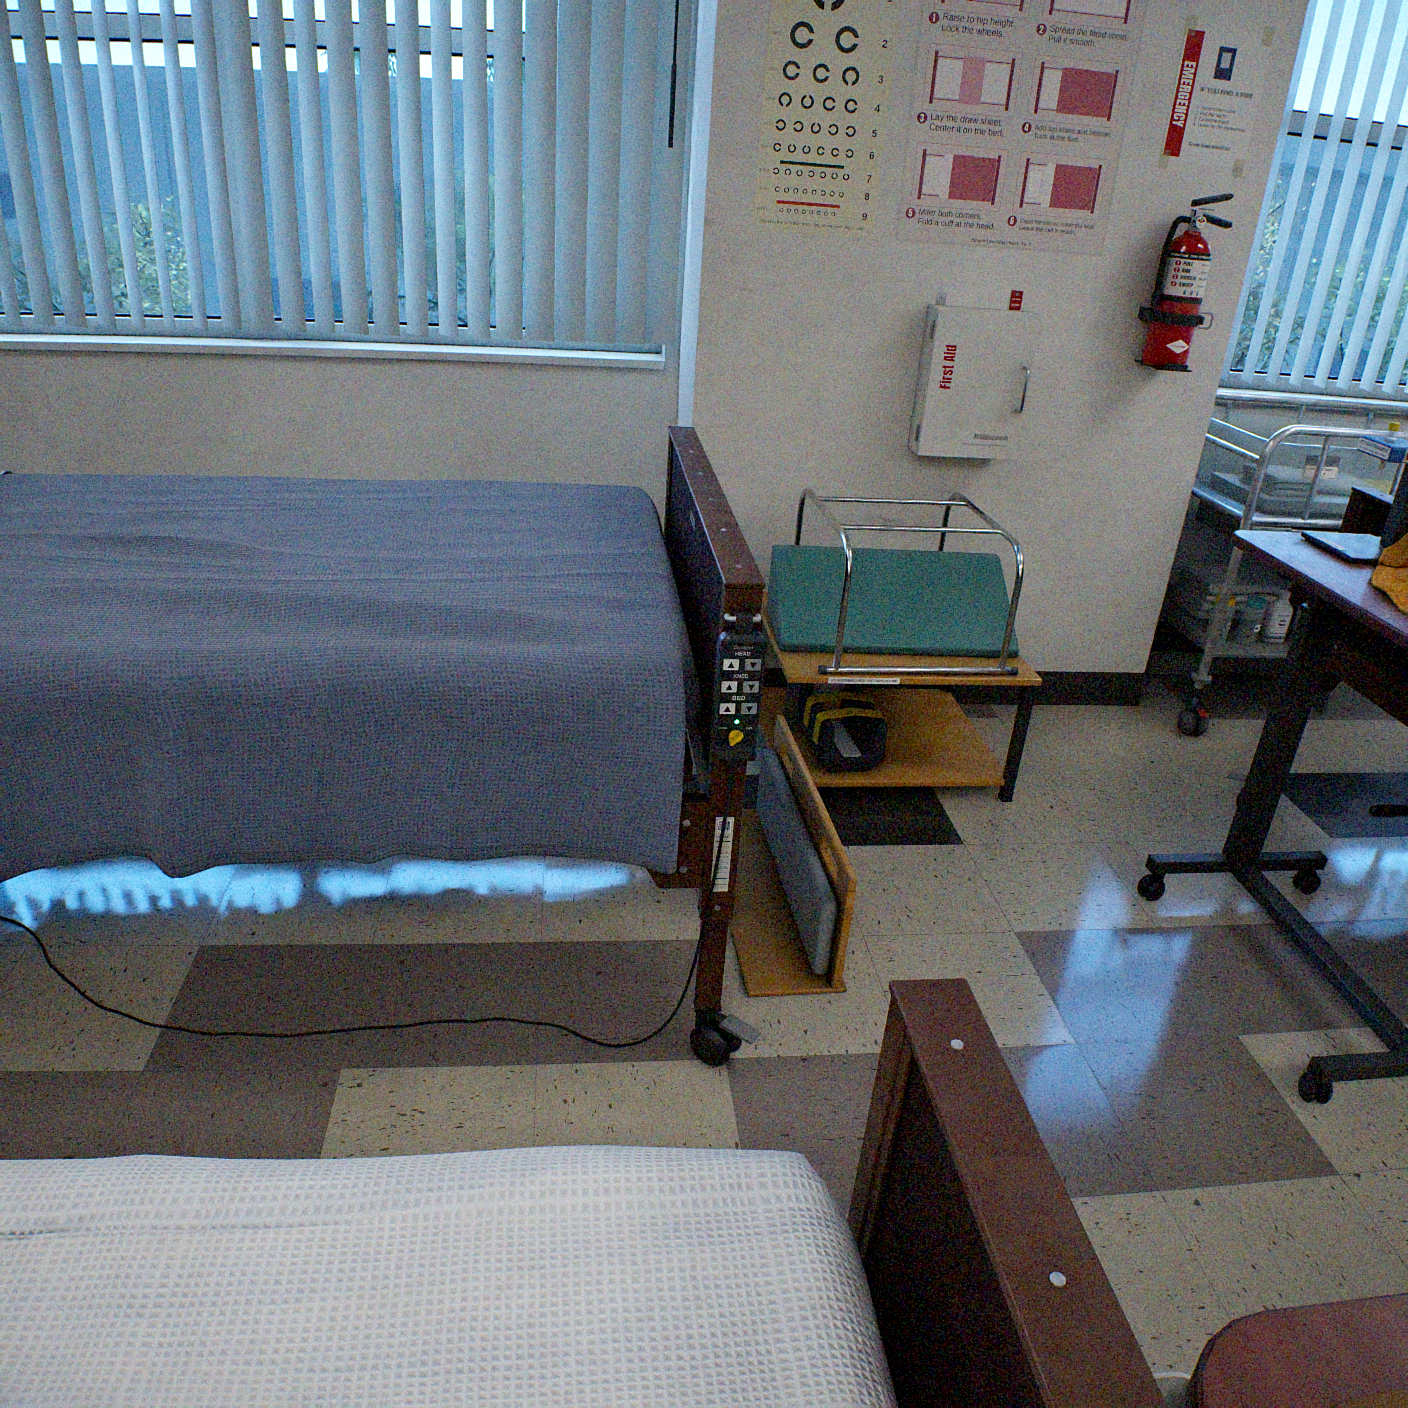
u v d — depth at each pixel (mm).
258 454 2868
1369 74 2702
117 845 1420
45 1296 580
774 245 2399
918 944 2024
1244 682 3258
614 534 1900
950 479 2697
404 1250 627
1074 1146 1605
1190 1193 1534
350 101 2449
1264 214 2791
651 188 2643
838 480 2667
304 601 1468
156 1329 570
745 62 2223
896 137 2321
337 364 2786
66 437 2788
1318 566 1770
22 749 1354
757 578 1379
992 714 2941
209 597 1474
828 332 2500
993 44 2253
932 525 2748
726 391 2538
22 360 2688
